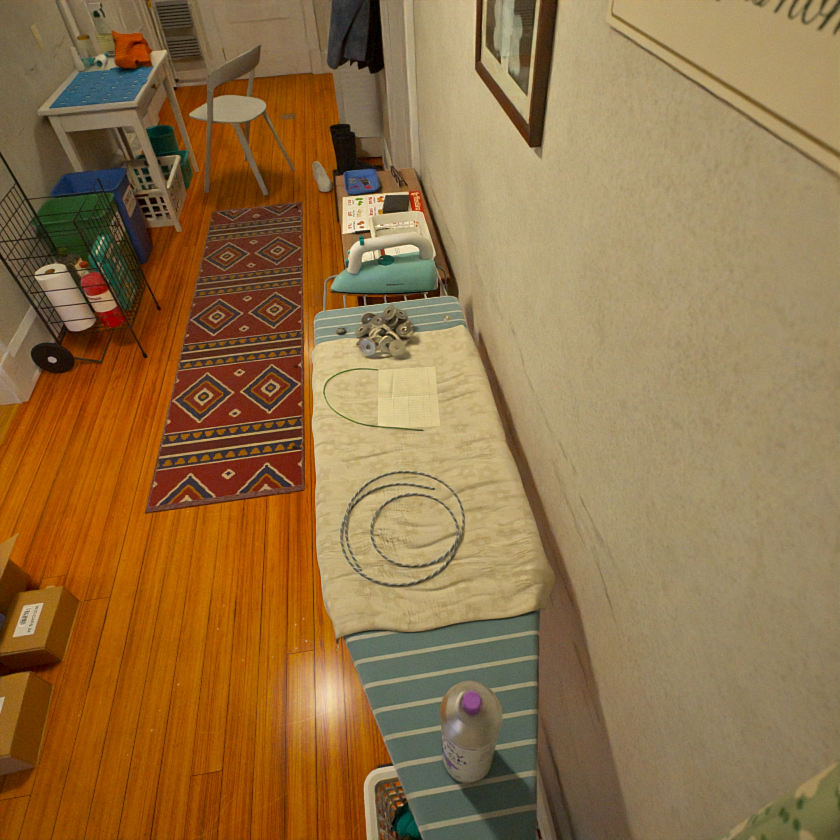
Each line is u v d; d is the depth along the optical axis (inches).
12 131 107.94
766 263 15.84
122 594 73.66
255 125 186.16
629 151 22.61
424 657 32.06
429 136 74.29
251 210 144.87
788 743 17.78
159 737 61.88
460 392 46.40
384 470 41.21
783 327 15.53
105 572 75.96
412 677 31.34
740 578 19.11
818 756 16.50
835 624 15.13
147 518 81.64
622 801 34.26
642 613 27.52
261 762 59.82
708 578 21.12
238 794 57.93
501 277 46.24
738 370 17.71
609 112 23.84
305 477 85.53
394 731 29.53
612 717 33.97
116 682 66.07
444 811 27.08
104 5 162.40
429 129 73.47
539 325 37.73
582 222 28.25
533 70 30.10
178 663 67.27
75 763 60.49
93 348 109.12
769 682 18.32
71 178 122.29
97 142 144.54
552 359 35.98
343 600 34.39
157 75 137.24
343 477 40.88
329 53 111.89
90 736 62.24
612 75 23.14
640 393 24.54
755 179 15.82
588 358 29.93
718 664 21.25
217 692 64.84
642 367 24.03
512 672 31.30
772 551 17.28
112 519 81.77
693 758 24.30
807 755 16.97
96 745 61.60
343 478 40.81
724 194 17.22
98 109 116.28
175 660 67.53
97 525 81.17
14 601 68.95
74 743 61.82
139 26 189.50
